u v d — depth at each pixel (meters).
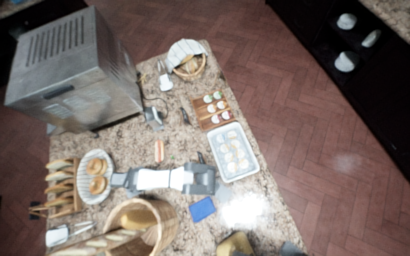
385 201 1.503
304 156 1.759
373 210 1.492
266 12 2.631
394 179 1.555
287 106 1.994
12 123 2.542
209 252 0.801
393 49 1.242
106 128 1.150
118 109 0.928
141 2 3.221
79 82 0.698
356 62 1.810
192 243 0.825
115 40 0.964
